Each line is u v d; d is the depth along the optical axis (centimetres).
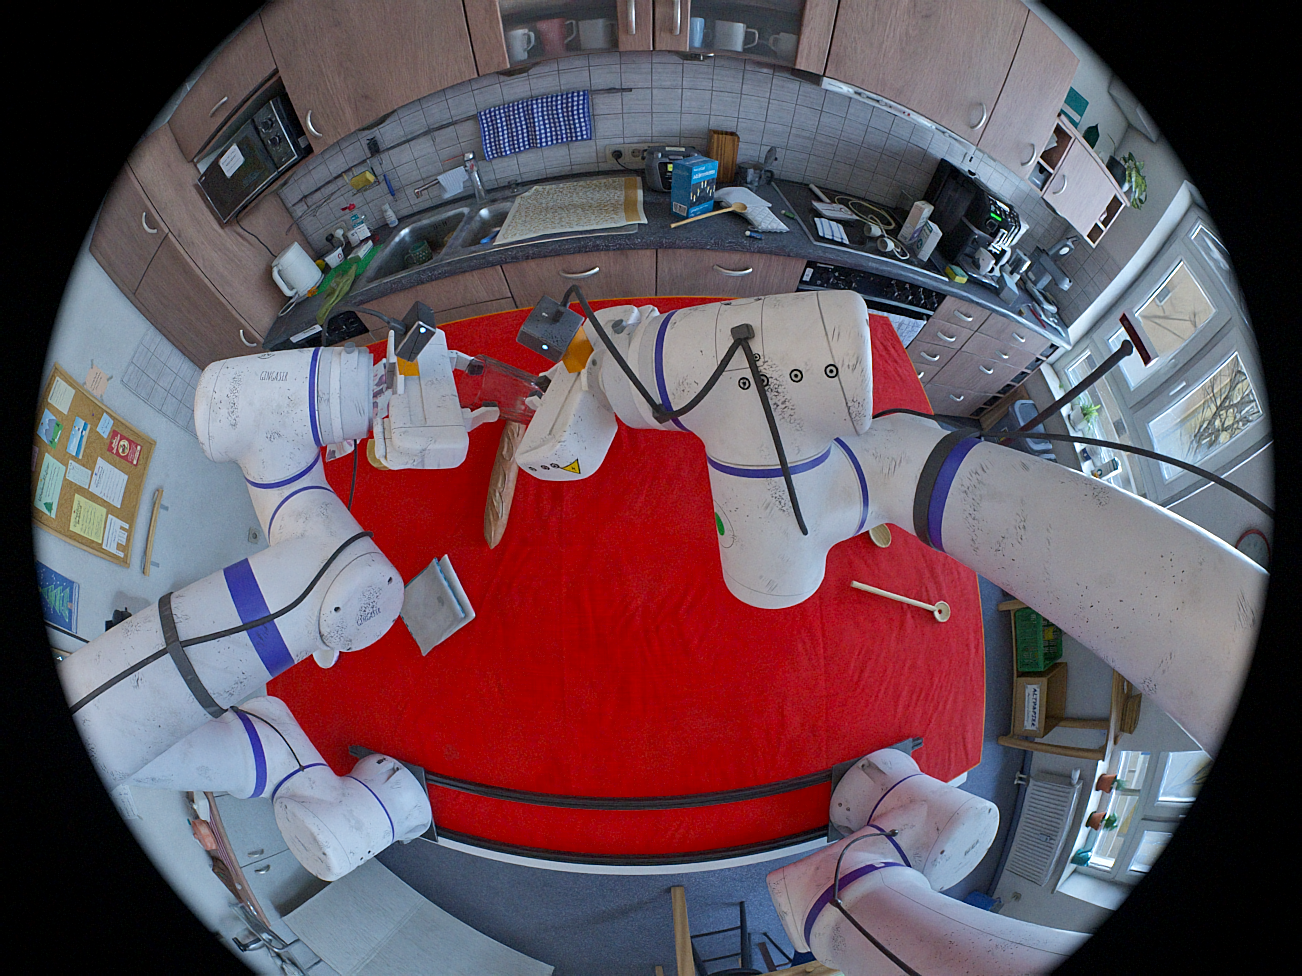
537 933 75.1
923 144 65.3
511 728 52.2
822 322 17.2
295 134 27.2
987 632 127.9
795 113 70.3
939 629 57.0
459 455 30.3
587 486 68.0
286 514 20.8
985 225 63.4
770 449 22.2
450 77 36.7
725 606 60.4
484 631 58.3
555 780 48.9
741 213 82.7
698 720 53.4
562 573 62.3
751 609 60.1
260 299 69.0
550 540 64.4
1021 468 14.7
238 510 103.6
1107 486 8.7
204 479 78.8
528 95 63.1
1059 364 110.7
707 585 61.7
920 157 71.6
